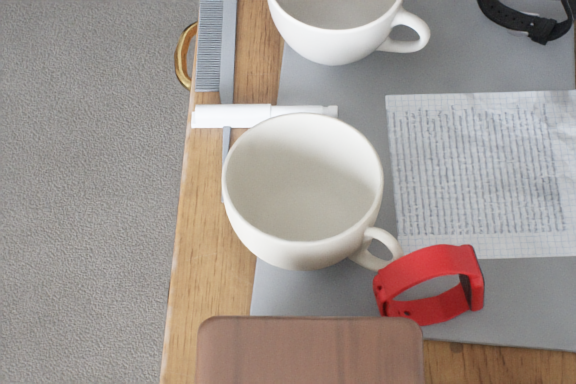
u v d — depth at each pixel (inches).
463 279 38.30
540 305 39.49
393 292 37.23
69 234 81.00
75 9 90.46
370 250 40.56
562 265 40.20
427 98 43.54
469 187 41.70
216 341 34.96
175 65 50.59
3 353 76.80
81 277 79.40
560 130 42.81
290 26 41.92
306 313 39.45
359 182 40.33
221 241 40.98
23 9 90.51
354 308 39.51
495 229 40.88
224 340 34.97
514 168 42.06
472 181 41.82
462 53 44.56
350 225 40.42
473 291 37.54
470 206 41.33
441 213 41.21
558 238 40.68
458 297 39.16
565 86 43.78
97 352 76.76
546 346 38.78
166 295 78.68
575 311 39.37
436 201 41.44
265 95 43.93
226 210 38.78
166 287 78.97
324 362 34.60
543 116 43.11
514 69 44.18
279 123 39.88
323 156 40.81
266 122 39.60
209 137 43.06
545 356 38.78
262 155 40.50
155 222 81.38
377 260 39.23
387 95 43.60
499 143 42.57
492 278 40.00
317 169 41.06
